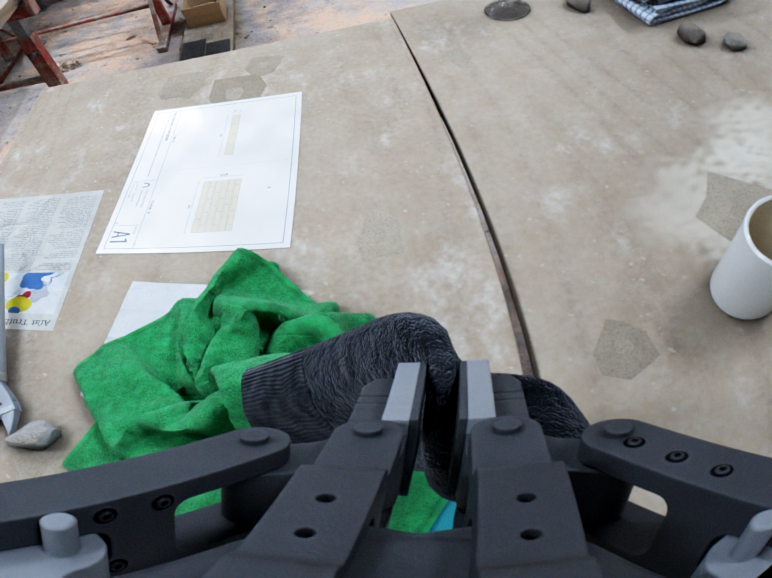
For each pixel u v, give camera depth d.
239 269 0.494
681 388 0.227
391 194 0.544
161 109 0.856
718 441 0.170
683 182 0.377
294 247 0.533
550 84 0.576
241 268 0.495
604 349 0.294
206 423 0.340
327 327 0.383
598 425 0.055
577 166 0.462
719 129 0.396
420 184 0.538
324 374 0.154
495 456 0.057
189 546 0.064
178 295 0.529
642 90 0.496
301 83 0.784
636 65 0.531
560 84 0.568
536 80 0.593
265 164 0.661
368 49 0.795
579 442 0.057
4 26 3.767
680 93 0.462
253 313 0.427
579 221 0.409
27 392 0.472
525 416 0.072
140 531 0.061
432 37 0.758
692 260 0.310
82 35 3.136
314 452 0.077
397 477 0.069
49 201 0.746
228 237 0.578
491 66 0.651
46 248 0.662
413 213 0.509
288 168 0.640
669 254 0.329
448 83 0.659
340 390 0.144
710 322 0.256
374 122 0.653
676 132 0.426
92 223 0.677
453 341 0.369
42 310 0.570
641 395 0.243
